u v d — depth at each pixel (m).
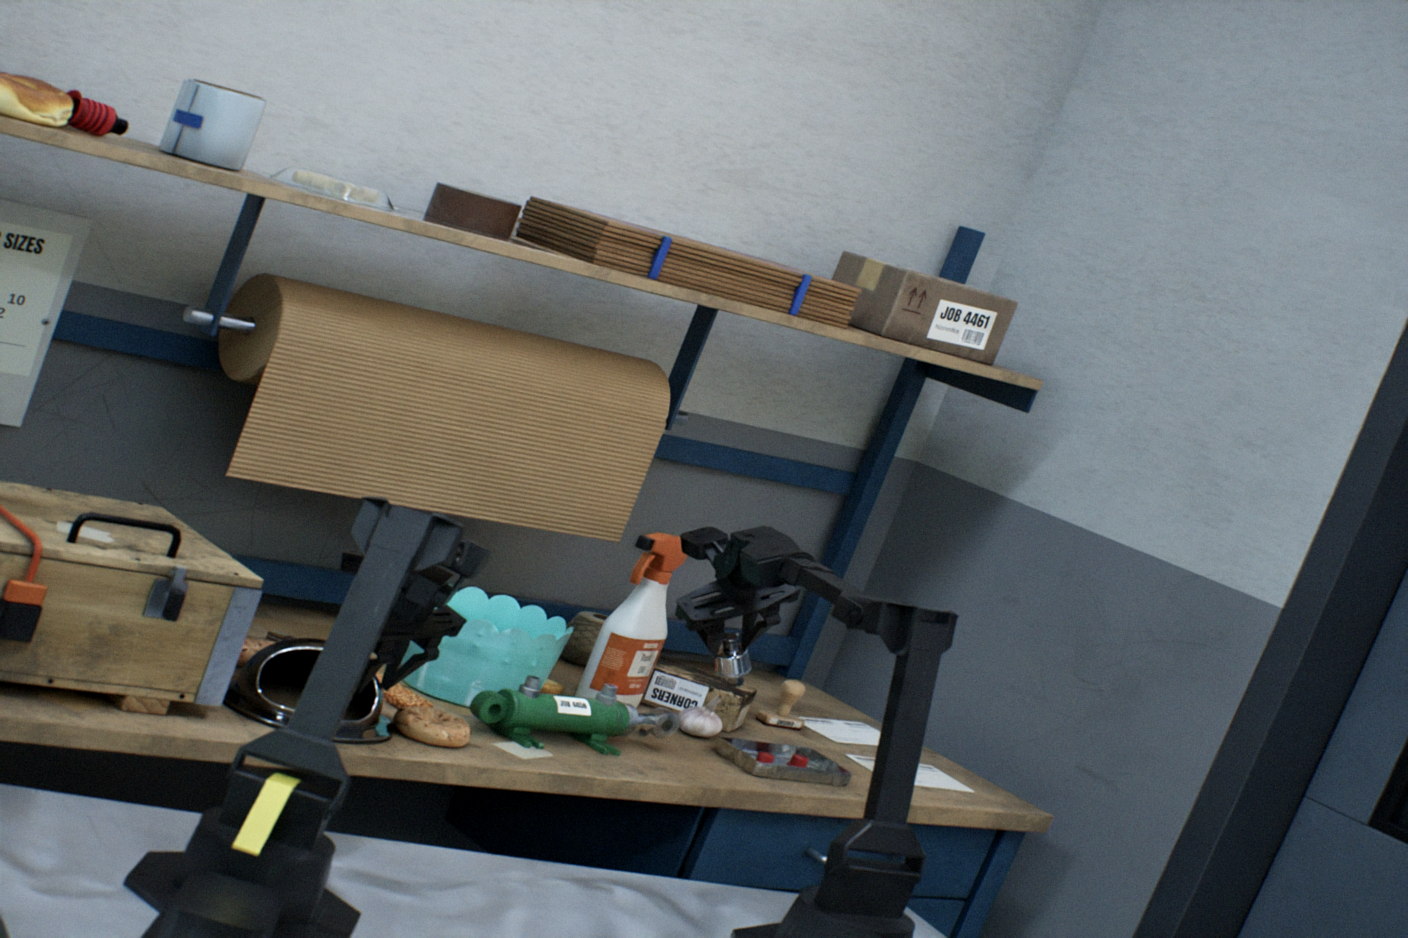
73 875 2.026
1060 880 3.195
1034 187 3.523
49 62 2.640
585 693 2.970
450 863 2.381
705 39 3.122
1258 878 3.091
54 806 2.190
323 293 2.725
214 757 2.364
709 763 2.866
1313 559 2.991
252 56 2.777
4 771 2.916
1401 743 2.976
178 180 2.780
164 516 2.564
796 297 3.006
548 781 2.616
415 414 2.797
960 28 3.353
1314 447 3.025
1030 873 3.240
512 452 2.892
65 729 2.259
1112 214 3.388
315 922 2.071
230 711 2.475
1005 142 3.473
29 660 2.279
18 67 2.622
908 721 2.381
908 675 2.381
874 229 3.393
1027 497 3.401
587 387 2.927
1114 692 3.196
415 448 2.813
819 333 3.037
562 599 3.312
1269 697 2.997
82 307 2.767
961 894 3.113
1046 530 3.358
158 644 2.353
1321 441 3.018
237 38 2.758
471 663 2.776
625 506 3.016
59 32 2.634
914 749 2.385
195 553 2.424
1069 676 3.265
